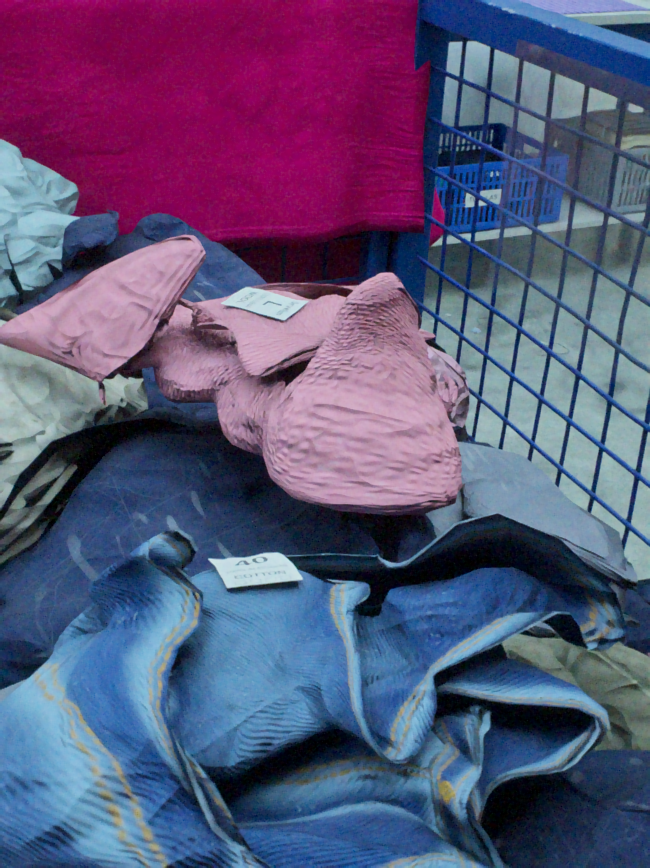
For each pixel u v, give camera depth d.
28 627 0.542
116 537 0.597
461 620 0.444
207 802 0.354
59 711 0.375
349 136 1.189
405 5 1.142
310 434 0.561
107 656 0.391
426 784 0.383
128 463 0.629
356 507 0.558
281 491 0.646
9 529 0.602
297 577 0.447
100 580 0.424
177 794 0.356
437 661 0.414
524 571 0.497
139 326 0.614
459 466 0.591
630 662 0.554
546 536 0.480
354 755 0.399
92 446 0.659
